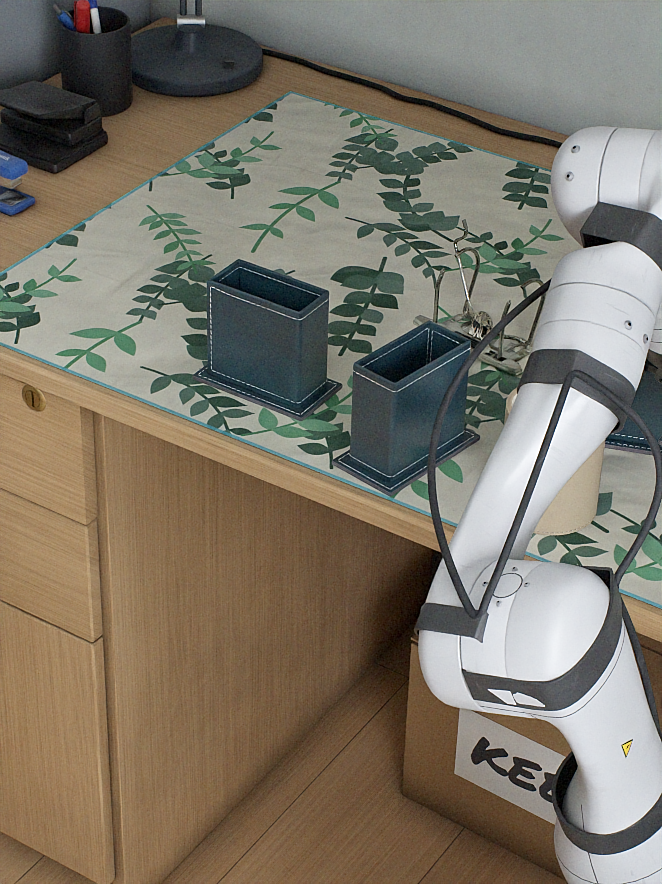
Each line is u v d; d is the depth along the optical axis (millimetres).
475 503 1216
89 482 1925
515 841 2366
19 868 2339
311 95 2343
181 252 2033
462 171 2194
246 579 2252
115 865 2239
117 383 1834
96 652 2044
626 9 2184
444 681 1180
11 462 1964
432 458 1235
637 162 1269
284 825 2406
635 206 1272
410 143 2246
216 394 1824
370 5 2367
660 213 1251
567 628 1137
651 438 1194
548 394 1223
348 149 2230
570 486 1637
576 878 1272
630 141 1279
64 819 2215
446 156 2223
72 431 1890
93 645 2036
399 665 2647
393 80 2400
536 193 2157
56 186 2144
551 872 2353
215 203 2120
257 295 1824
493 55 2306
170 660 2162
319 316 1774
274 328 1768
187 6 2520
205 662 2234
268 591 2310
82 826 2202
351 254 2039
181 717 2229
